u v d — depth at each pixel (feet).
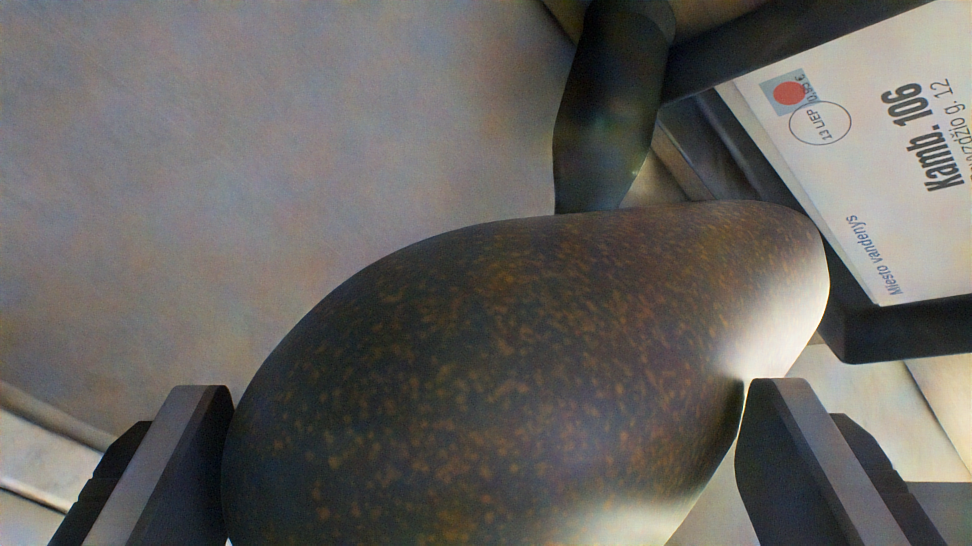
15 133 0.595
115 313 0.630
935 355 1.495
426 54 0.995
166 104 0.698
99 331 0.617
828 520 0.280
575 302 0.310
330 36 0.870
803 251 0.421
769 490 0.339
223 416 0.358
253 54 0.783
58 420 0.582
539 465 0.274
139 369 0.637
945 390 2.787
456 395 0.276
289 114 0.805
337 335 0.302
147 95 0.685
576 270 0.324
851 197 1.335
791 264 0.411
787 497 0.319
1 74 0.595
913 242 1.387
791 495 0.314
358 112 0.883
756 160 1.370
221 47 0.755
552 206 1.161
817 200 1.364
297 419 0.289
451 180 0.989
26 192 0.594
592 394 0.289
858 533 0.268
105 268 0.630
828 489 0.287
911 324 1.563
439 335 0.288
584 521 0.284
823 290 0.440
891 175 1.268
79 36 0.647
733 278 0.367
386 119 0.916
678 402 0.311
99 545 0.270
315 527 0.280
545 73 1.213
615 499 0.290
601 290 0.319
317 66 0.847
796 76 1.156
